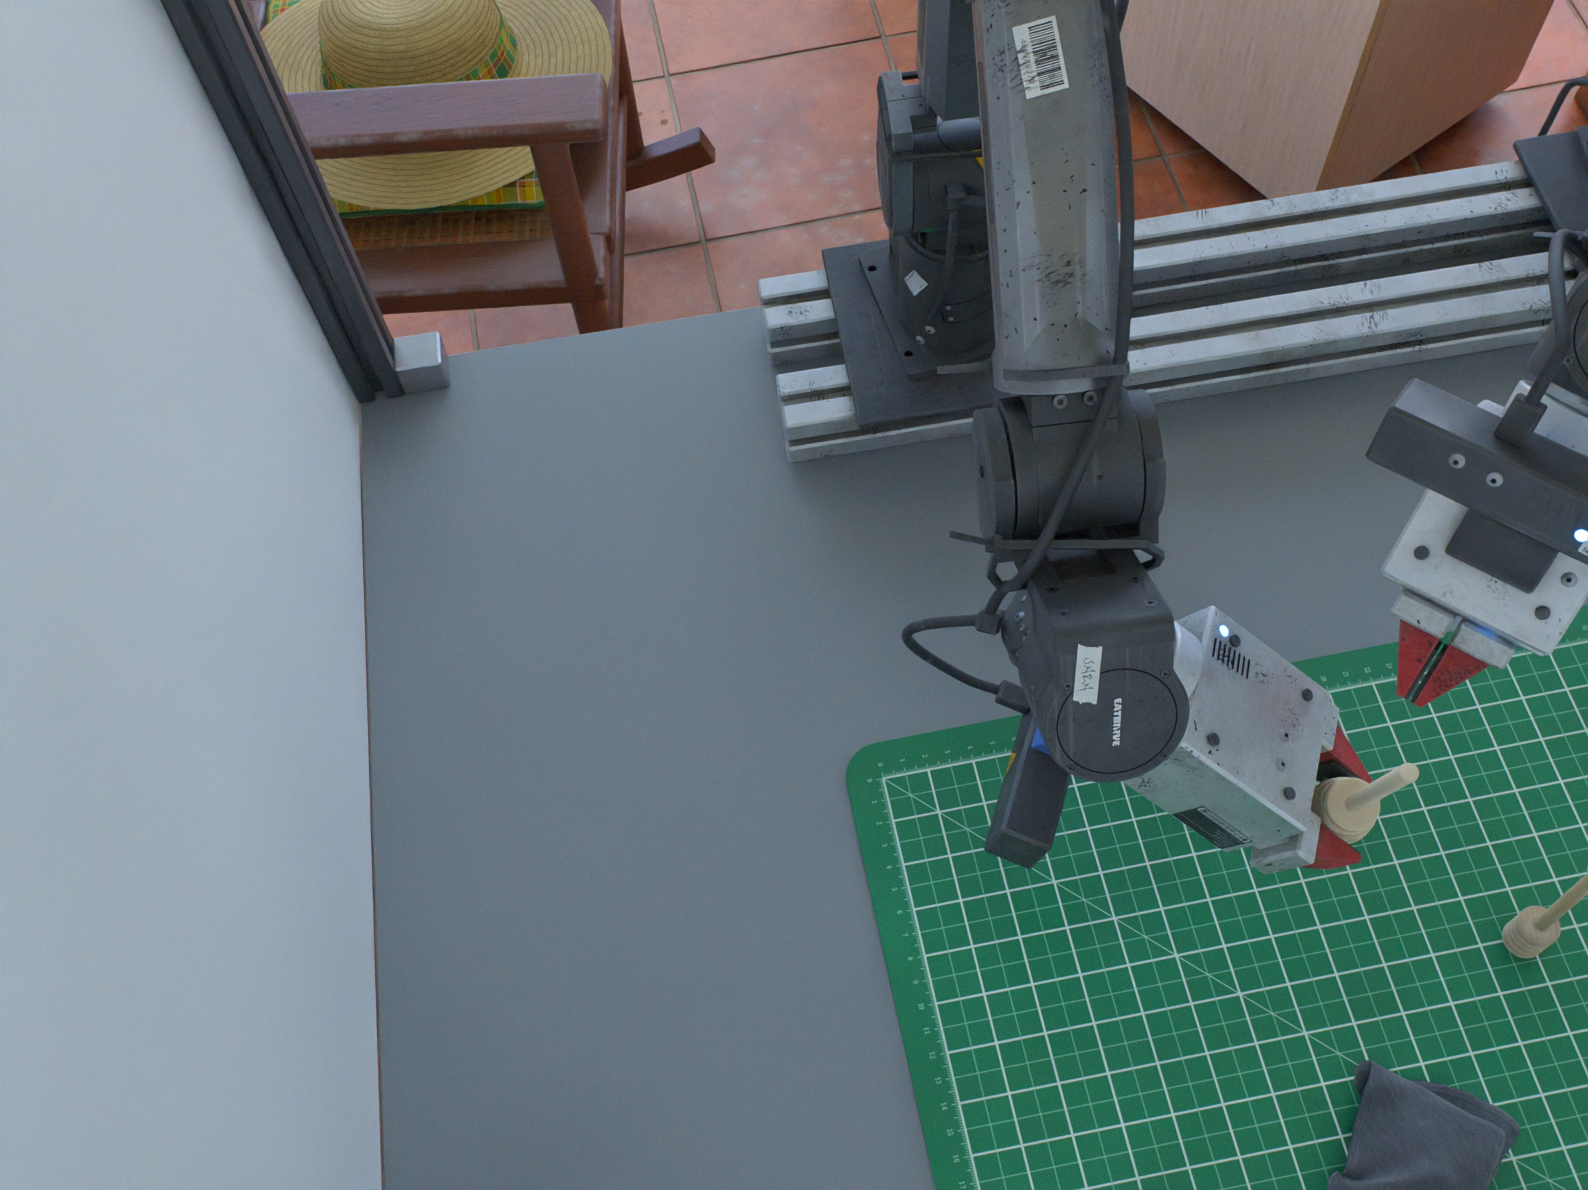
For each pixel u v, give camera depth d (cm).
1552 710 86.5
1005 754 86.9
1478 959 80.2
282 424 82.4
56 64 59.3
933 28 74.3
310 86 168.6
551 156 144.9
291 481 82.4
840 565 93.5
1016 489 63.6
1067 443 63.2
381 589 94.4
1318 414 97.0
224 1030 60.3
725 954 82.5
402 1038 81.3
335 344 95.8
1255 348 94.6
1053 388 62.4
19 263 53.1
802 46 235.2
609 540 95.2
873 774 86.7
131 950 53.1
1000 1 58.5
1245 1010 79.5
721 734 88.6
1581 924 80.8
